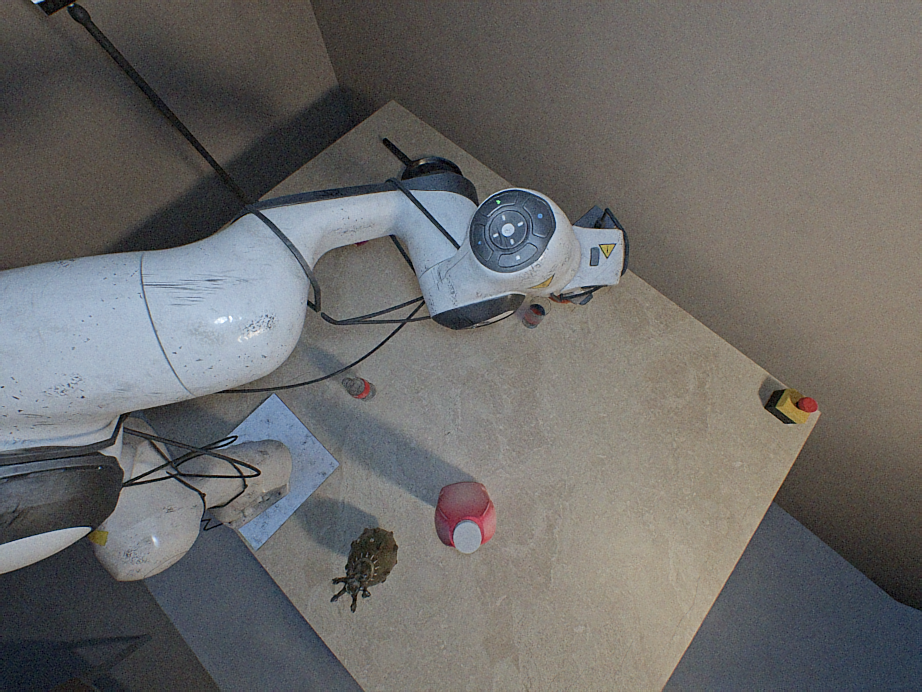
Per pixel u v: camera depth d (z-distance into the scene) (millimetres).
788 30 495
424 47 1018
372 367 854
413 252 331
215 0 1030
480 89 992
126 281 173
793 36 496
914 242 570
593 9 649
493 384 843
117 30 917
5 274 160
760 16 504
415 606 701
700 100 639
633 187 882
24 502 176
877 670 1379
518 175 1156
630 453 796
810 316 801
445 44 956
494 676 666
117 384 175
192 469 544
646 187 856
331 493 765
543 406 828
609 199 965
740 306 921
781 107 565
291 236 236
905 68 444
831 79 501
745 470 786
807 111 546
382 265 941
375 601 703
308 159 1682
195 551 1499
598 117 807
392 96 1317
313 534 740
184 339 183
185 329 183
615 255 340
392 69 1197
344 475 777
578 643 683
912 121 474
